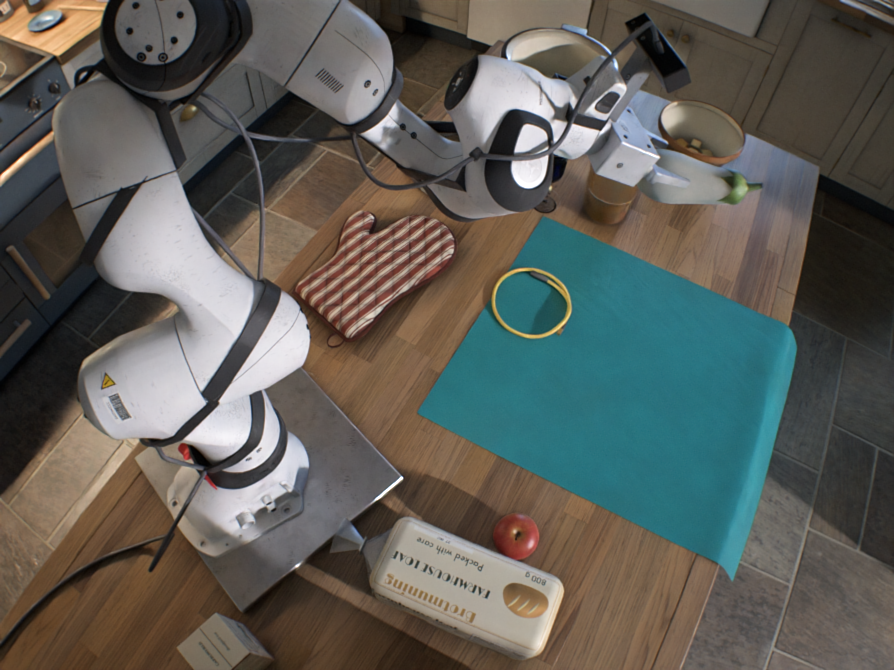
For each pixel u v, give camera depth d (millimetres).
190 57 480
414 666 787
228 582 823
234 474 770
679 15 2353
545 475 945
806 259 2409
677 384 1038
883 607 1636
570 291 1139
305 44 552
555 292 1137
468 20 2887
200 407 611
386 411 998
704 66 2475
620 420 999
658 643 807
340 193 2509
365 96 607
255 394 734
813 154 2489
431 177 725
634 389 1031
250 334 601
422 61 3041
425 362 1049
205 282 581
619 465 956
